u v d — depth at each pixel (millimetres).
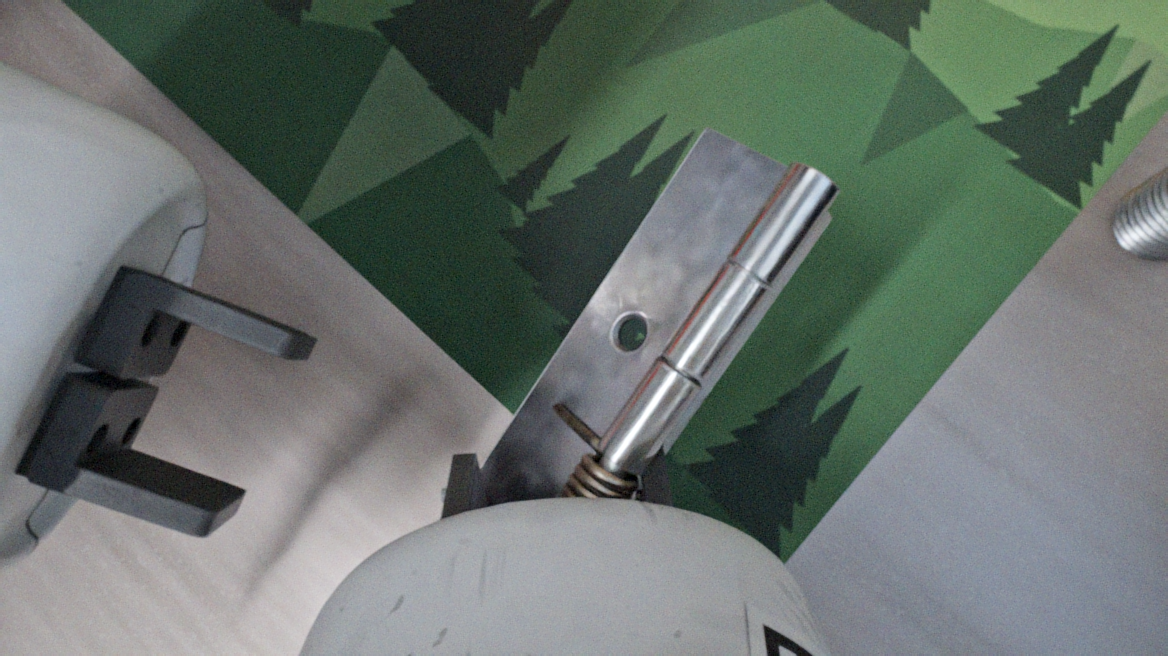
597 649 79
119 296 106
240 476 204
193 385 212
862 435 185
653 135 210
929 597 177
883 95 205
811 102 207
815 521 182
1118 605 172
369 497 198
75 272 96
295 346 112
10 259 92
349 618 92
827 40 211
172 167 111
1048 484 180
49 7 248
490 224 210
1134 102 196
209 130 228
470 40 224
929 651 174
